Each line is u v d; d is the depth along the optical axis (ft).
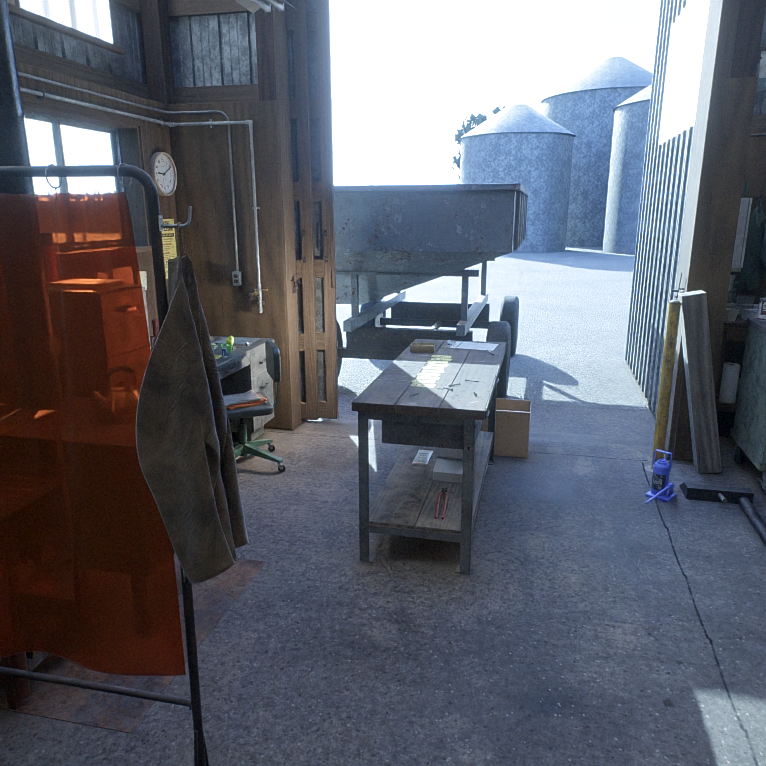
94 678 8.202
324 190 16.552
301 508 12.820
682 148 16.517
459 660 8.494
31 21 12.370
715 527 12.037
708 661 8.494
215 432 5.507
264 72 15.269
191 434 5.388
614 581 10.290
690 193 14.524
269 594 9.959
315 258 17.177
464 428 9.893
